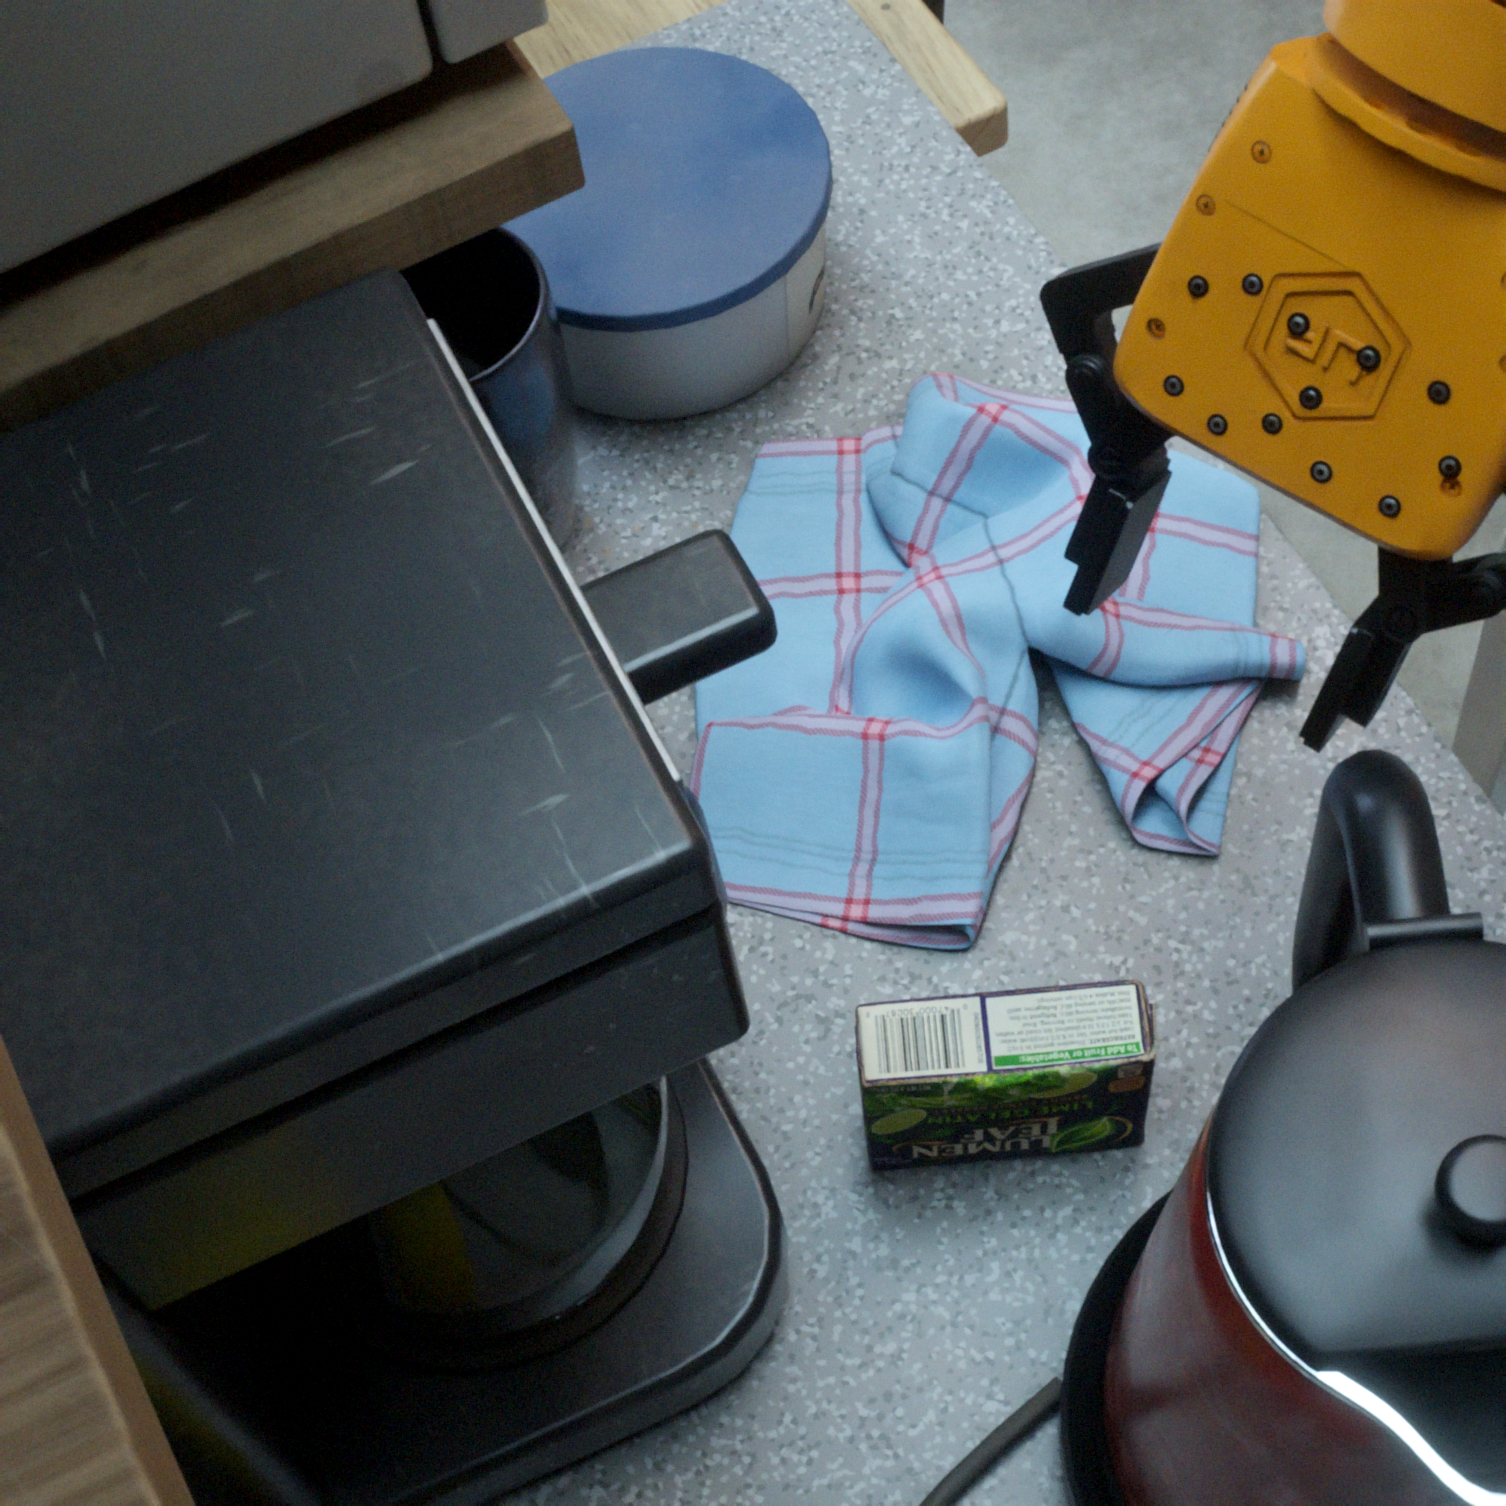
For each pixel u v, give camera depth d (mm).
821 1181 814
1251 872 854
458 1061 529
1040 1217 800
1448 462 601
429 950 501
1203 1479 642
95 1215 513
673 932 528
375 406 572
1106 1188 803
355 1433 746
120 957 507
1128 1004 756
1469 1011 583
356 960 502
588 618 542
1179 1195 621
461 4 604
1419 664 1930
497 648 536
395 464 563
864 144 1038
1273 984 832
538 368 851
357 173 624
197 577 553
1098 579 679
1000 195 1017
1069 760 883
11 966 508
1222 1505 641
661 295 913
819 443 958
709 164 945
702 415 974
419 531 553
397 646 538
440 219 629
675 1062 574
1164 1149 807
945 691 870
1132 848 863
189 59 577
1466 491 603
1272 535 922
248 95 594
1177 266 617
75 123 575
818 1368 782
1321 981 595
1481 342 585
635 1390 746
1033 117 2255
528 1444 741
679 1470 770
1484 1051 576
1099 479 674
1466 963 591
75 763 532
